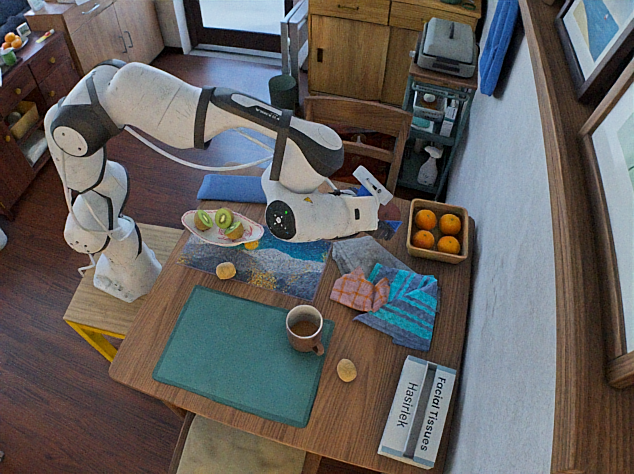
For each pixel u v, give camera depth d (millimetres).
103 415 1517
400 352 963
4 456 1376
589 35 489
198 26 2979
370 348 969
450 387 868
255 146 2403
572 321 289
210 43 3085
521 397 572
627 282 291
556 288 334
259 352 959
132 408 1541
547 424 465
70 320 1140
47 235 2026
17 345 1666
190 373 925
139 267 1126
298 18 2173
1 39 1976
